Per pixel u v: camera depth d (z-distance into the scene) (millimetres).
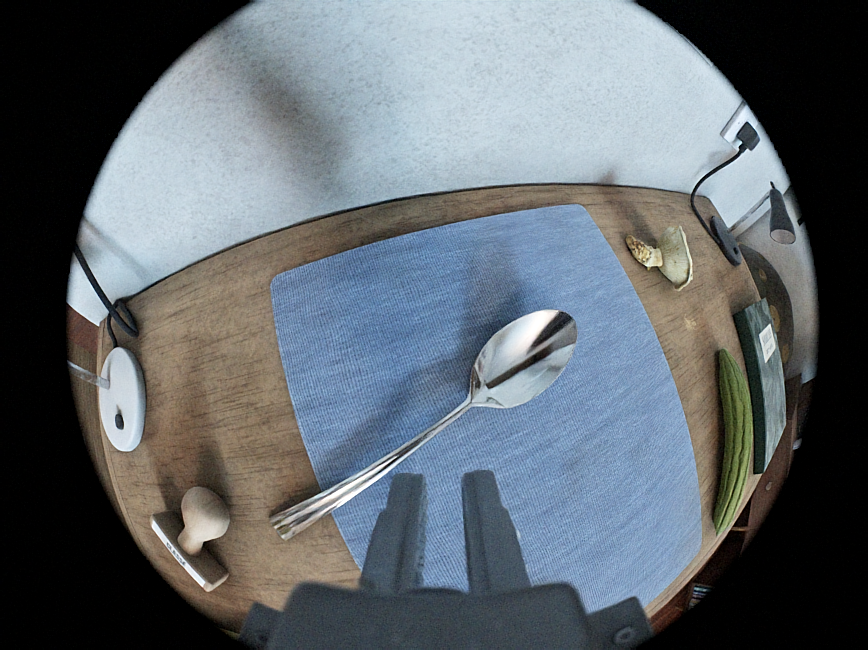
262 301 156
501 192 208
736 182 268
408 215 189
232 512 110
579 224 204
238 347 144
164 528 73
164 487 101
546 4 64
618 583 113
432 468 135
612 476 142
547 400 154
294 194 155
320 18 57
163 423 117
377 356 151
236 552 100
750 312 197
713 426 166
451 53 96
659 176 241
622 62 99
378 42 81
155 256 129
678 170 231
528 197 211
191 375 133
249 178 126
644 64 95
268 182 136
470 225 187
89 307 101
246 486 118
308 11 50
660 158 207
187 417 123
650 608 100
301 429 132
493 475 83
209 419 127
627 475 143
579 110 146
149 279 142
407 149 155
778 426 154
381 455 134
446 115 137
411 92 116
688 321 196
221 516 94
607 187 237
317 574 107
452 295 168
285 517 112
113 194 62
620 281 191
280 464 127
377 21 69
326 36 68
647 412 159
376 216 186
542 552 122
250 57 60
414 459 135
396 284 166
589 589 112
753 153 172
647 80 110
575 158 198
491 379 153
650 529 129
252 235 170
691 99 117
